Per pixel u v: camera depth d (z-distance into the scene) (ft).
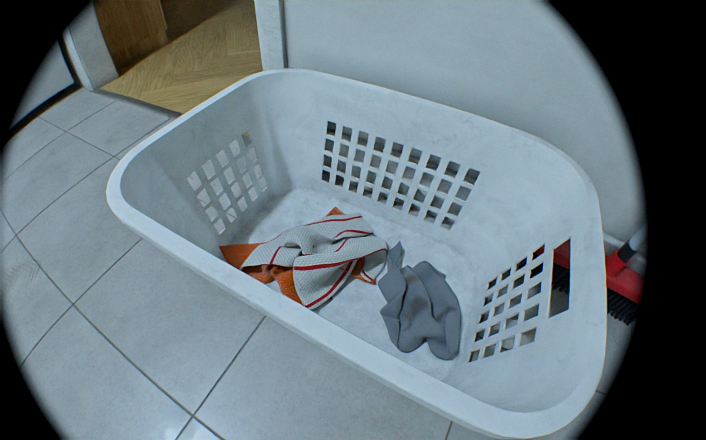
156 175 1.299
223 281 0.812
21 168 2.481
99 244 1.894
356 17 1.413
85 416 1.234
